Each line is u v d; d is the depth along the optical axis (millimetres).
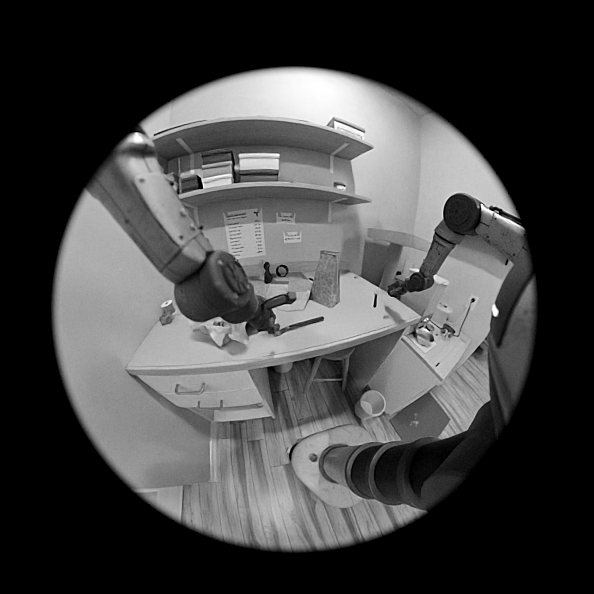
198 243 86
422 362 479
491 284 345
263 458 507
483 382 555
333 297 475
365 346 812
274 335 371
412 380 528
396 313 461
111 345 174
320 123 345
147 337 322
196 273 92
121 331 219
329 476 289
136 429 155
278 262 805
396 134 362
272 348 331
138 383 238
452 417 477
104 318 162
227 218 583
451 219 132
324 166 523
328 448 412
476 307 473
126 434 116
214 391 356
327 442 441
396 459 101
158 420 255
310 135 326
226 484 337
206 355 298
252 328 394
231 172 355
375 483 99
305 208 656
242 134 286
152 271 381
